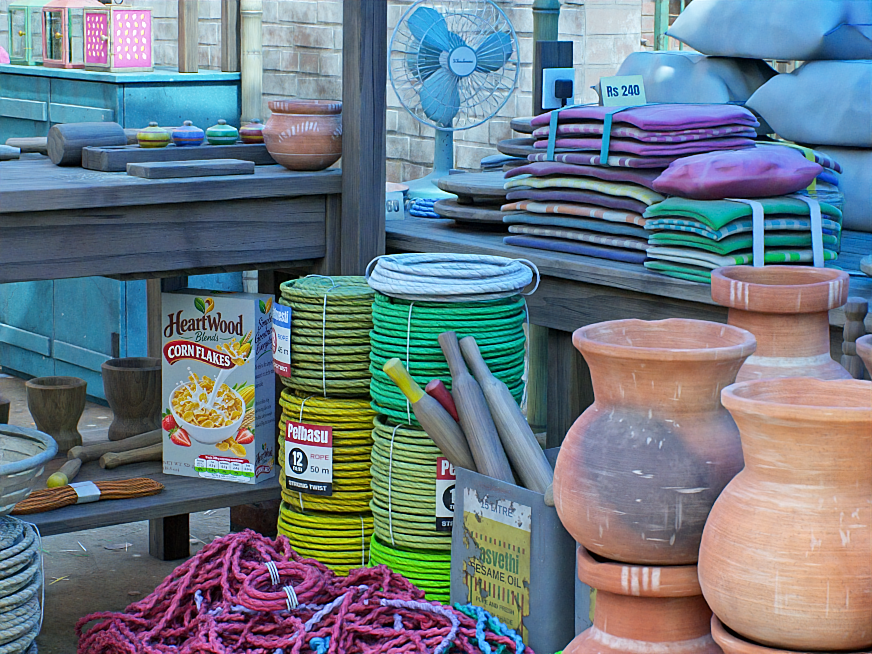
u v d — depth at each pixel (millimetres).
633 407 1858
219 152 3635
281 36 7606
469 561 2979
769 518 1693
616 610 1903
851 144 3682
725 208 3008
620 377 1855
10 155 3712
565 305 3288
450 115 4119
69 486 3471
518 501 2883
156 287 4060
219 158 3637
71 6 5648
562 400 3361
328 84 7389
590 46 6326
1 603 2850
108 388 3909
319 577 3037
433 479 3070
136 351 5514
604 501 1846
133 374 3881
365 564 3304
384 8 3498
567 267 3241
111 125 3638
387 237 3609
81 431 4021
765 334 2033
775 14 3777
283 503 3398
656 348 1828
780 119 3780
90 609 3806
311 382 3268
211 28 7981
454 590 3015
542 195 3348
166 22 8244
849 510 1684
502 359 3071
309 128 3536
